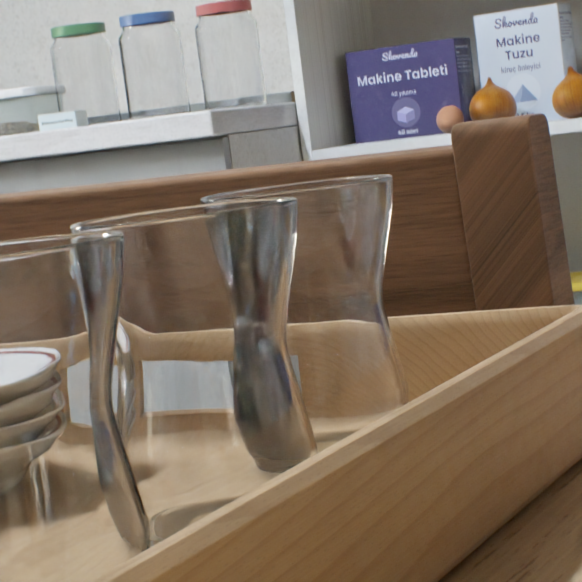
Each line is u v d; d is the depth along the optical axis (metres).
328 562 0.362
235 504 0.335
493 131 0.648
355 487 0.377
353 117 2.791
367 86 2.775
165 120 2.471
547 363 0.512
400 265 0.683
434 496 0.420
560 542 0.449
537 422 0.499
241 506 0.333
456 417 0.438
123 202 0.733
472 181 0.656
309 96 2.703
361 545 0.378
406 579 0.400
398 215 0.678
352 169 0.681
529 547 0.447
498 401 0.469
